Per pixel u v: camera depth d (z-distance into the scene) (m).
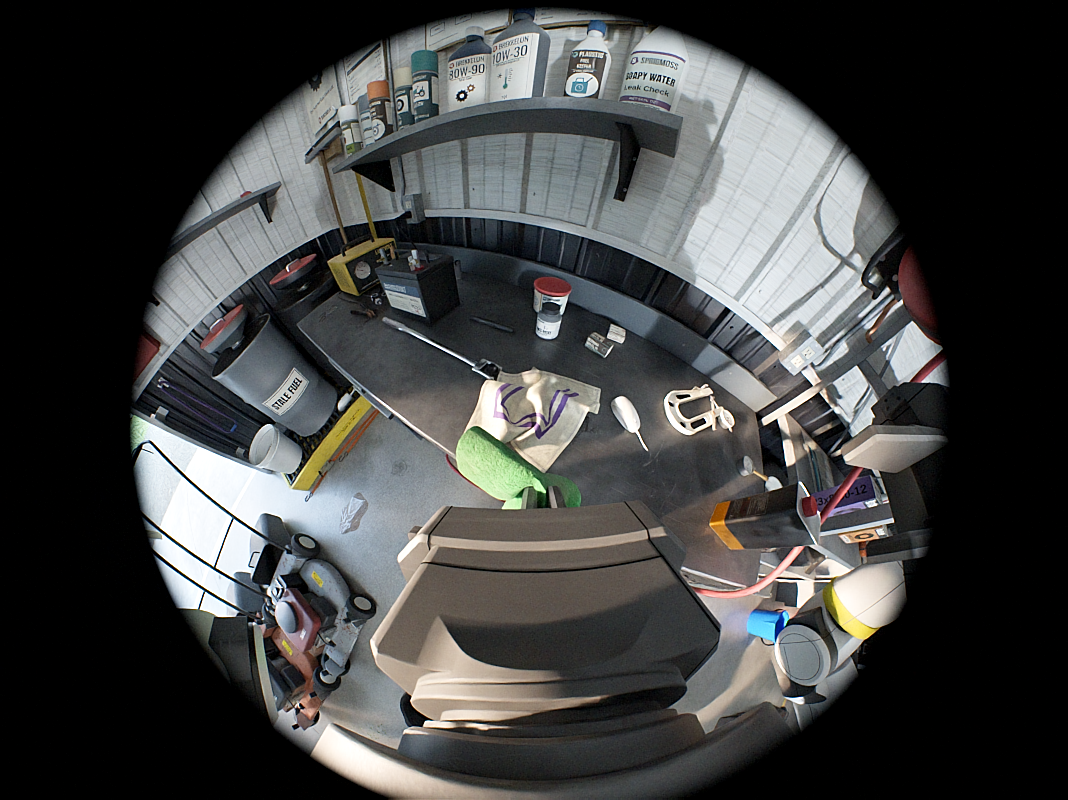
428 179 0.391
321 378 0.922
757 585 0.220
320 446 0.896
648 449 0.383
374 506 0.935
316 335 0.437
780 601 0.690
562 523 0.069
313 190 0.377
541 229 0.465
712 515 0.322
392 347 0.435
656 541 0.058
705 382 0.522
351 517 0.867
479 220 0.499
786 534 0.167
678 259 0.371
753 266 0.268
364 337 0.446
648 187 0.267
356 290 0.513
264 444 0.636
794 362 0.305
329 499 0.878
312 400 0.834
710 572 0.264
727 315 0.388
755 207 0.172
